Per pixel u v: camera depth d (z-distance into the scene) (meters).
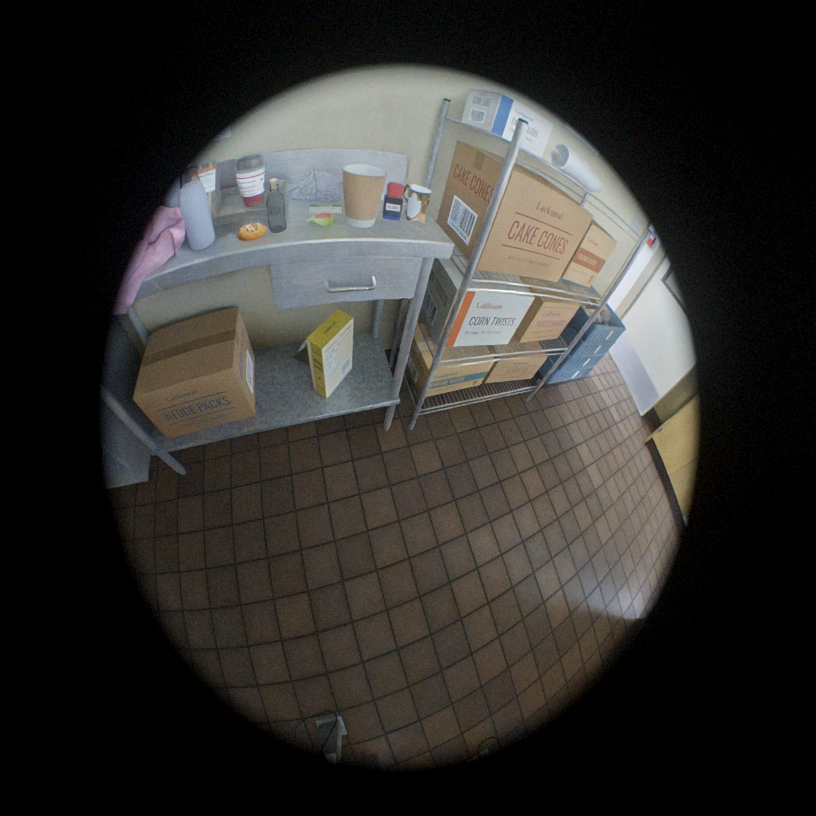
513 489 1.289
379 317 1.140
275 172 0.571
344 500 1.099
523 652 0.889
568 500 1.323
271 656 0.731
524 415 1.562
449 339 0.972
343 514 1.069
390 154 0.644
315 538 0.996
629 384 2.085
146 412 0.634
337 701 0.700
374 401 1.060
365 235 0.490
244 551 0.899
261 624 0.782
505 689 0.798
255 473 1.064
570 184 0.847
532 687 0.802
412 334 0.805
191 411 0.743
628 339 2.057
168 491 0.907
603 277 1.469
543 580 1.071
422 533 1.096
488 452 1.372
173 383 0.628
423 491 1.192
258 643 0.743
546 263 0.763
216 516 0.930
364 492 1.136
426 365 1.117
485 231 0.553
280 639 0.775
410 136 0.625
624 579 1.116
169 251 0.356
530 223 0.615
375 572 0.981
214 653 0.663
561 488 1.351
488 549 1.111
